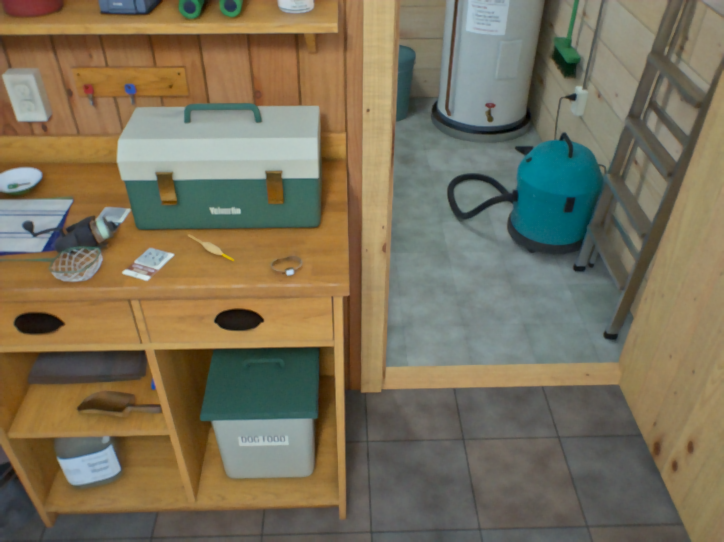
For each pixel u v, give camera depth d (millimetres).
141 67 1506
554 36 3405
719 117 1622
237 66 1523
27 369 1703
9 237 1386
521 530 1841
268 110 1425
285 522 1856
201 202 1374
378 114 1592
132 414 1641
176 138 1322
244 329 1344
